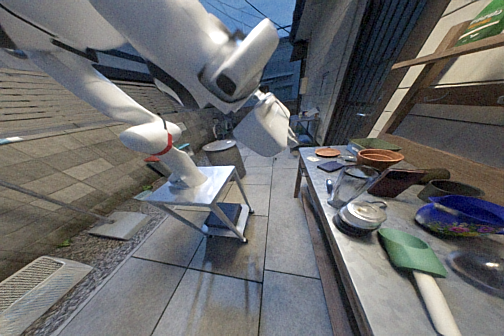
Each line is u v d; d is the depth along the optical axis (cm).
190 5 11.0
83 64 30.6
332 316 52.6
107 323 72.2
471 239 29.0
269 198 145.6
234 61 10.2
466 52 35.3
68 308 80.8
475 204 27.7
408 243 28.9
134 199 180.7
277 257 90.6
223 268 89.0
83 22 18.6
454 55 37.9
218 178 66.6
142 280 89.0
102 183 156.3
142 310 75.1
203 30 12.0
